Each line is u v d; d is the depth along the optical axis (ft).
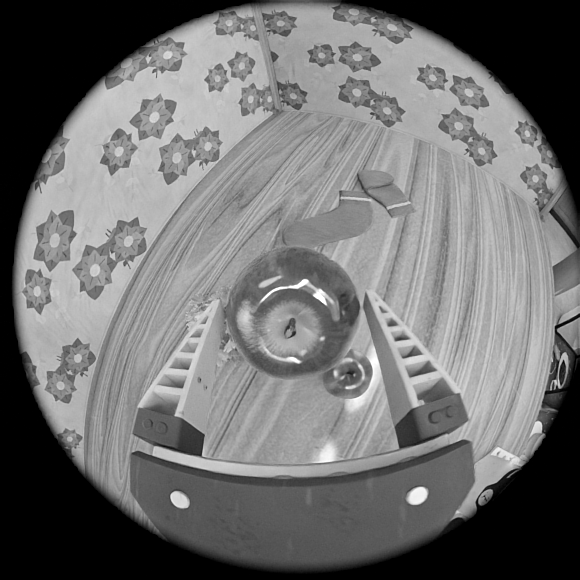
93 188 0.889
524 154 1.005
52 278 0.760
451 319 1.169
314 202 1.582
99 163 0.836
